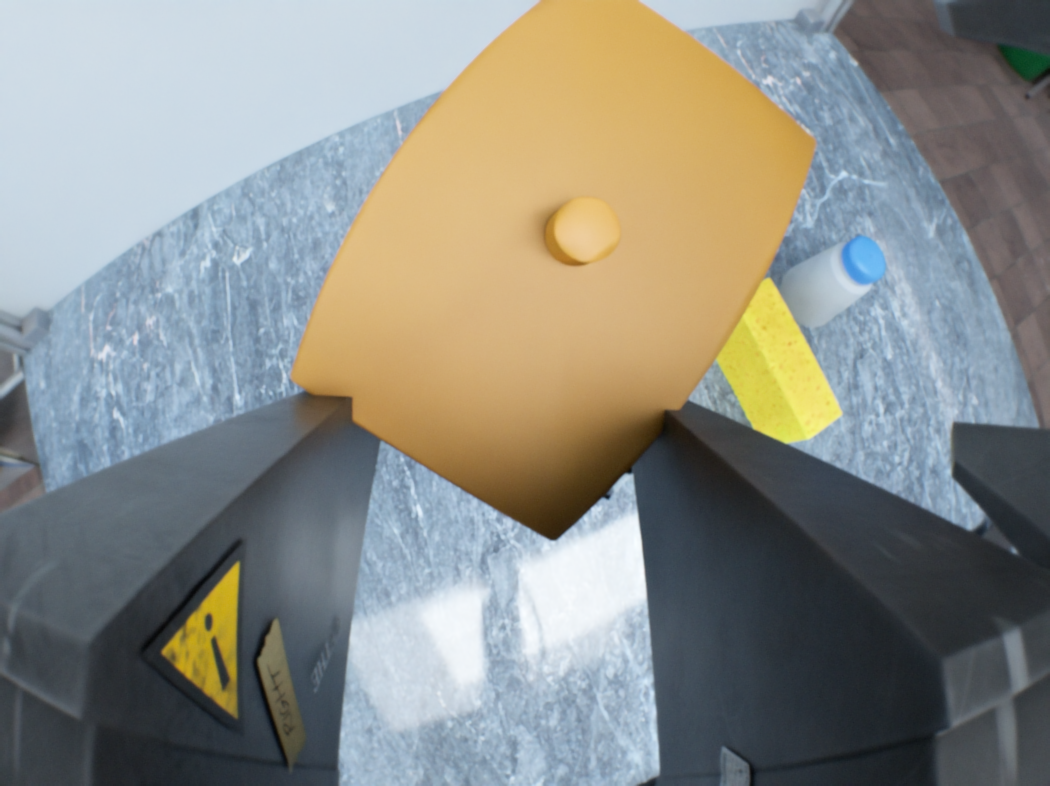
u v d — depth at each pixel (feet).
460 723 1.324
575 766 1.320
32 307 1.323
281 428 0.216
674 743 0.224
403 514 1.405
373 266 0.271
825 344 1.551
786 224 0.287
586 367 0.292
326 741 0.211
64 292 1.398
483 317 0.282
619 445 0.301
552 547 1.416
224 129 1.262
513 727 1.331
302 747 0.175
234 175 1.476
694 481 0.246
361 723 1.304
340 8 1.067
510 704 1.342
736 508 0.198
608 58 0.261
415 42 1.322
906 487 1.501
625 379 0.295
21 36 0.509
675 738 0.224
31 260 1.143
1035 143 5.284
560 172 0.271
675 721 0.229
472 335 0.283
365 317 0.276
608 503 1.441
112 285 1.441
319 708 0.208
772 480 0.191
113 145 1.031
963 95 5.190
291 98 1.300
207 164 1.353
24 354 1.369
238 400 1.419
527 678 1.357
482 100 0.260
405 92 1.526
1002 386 1.591
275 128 1.384
